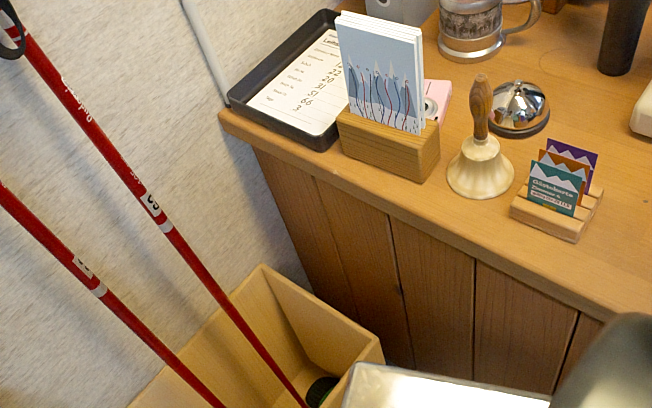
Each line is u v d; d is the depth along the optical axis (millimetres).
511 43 865
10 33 572
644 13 708
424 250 852
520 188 672
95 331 896
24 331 793
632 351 161
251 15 876
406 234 853
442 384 359
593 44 829
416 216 717
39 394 861
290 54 940
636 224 641
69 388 904
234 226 1057
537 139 743
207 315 1105
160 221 781
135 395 1037
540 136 745
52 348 844
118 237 854
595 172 694
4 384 804
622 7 700
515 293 769
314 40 956
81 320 865
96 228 816
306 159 805
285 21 939
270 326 1244
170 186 892
